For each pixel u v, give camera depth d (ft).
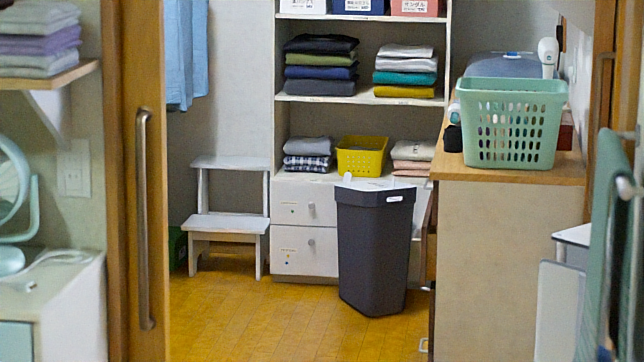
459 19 18.267
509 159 12.682
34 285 7.835
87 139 8.543
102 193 8.640
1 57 7.611
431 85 17.621
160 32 8.509
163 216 8.785
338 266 17.334
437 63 18.389
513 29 18.193
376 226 16.375
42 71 7.575
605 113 11.877
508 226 12.507
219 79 18.945
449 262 12.669
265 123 18.995
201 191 18.694
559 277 9.675
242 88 18.927
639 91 7.941
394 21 18.342
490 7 18.170
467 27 18.277
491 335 12.773
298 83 17.517
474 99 12.436
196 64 17.593
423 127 18.620
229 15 18.714
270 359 15.336
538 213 12.438
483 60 17.043
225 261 19.126
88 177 8.599
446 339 12.847
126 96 8.629
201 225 18.189
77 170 8.596
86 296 8.325
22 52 7.586
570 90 16.255
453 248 12.632
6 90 8.574
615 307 7.394
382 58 17.403
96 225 8.697
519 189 12.412
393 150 17.774
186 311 16.959
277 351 15.592
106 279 8.773
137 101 8.626
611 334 7.473
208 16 18.761
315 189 17.643
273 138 17.628
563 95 12.302
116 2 8.394
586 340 7.676
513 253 12.559
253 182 19.220
